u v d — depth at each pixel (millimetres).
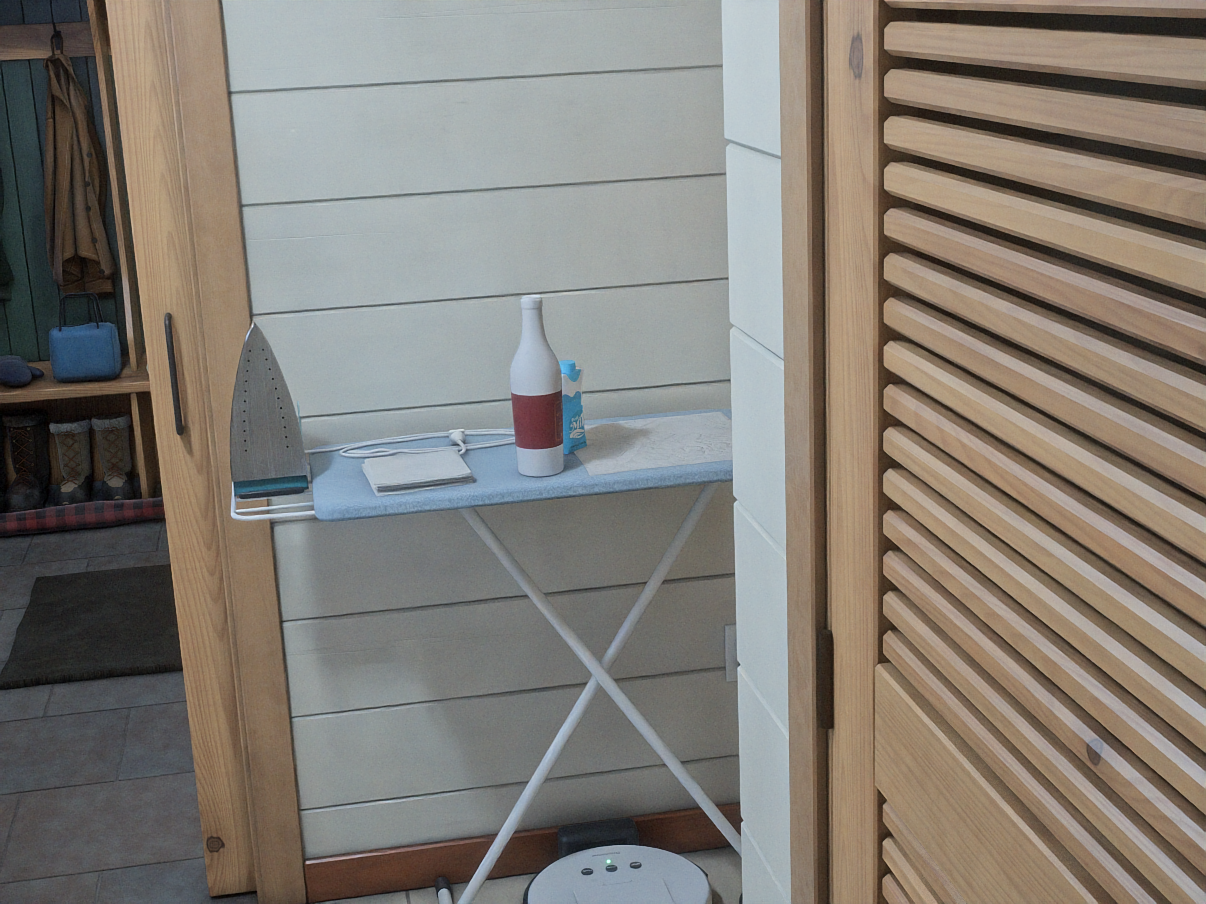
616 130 2956
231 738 3151
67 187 5522
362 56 2845
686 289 3052
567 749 3238
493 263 2975
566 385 2797
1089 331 999
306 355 2954
